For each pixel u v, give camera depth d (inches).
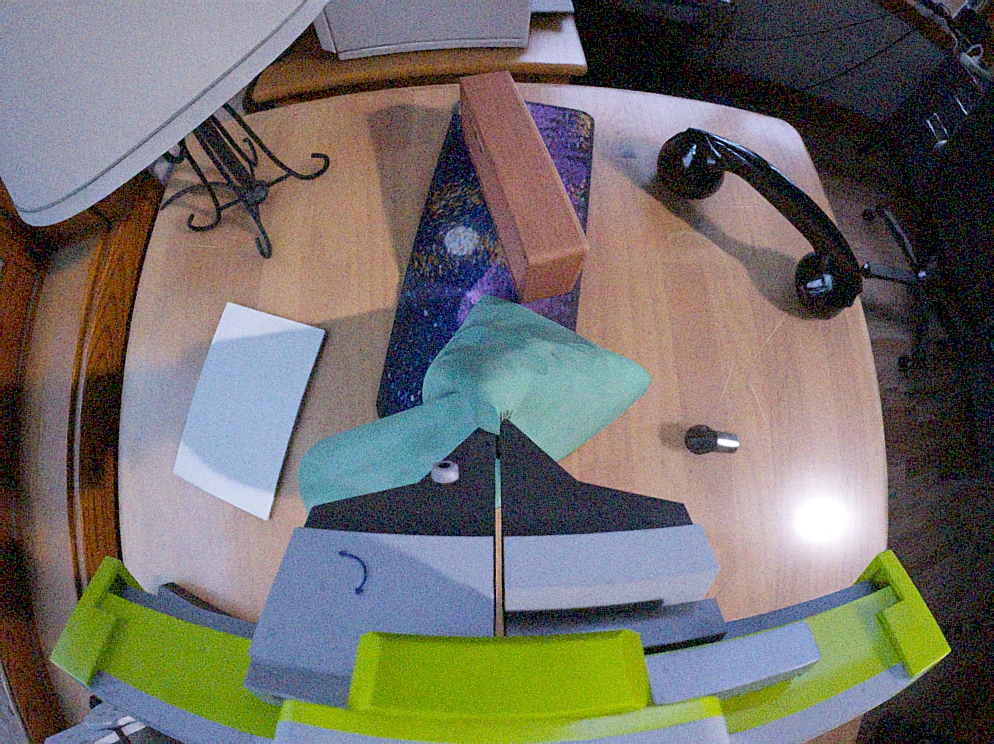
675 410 12.27
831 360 12.88
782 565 11.31
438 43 20.02
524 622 2.62
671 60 39.34
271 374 11.87
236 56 4.97
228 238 12.97
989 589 36.98
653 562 2.60
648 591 2.56
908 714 32.62
